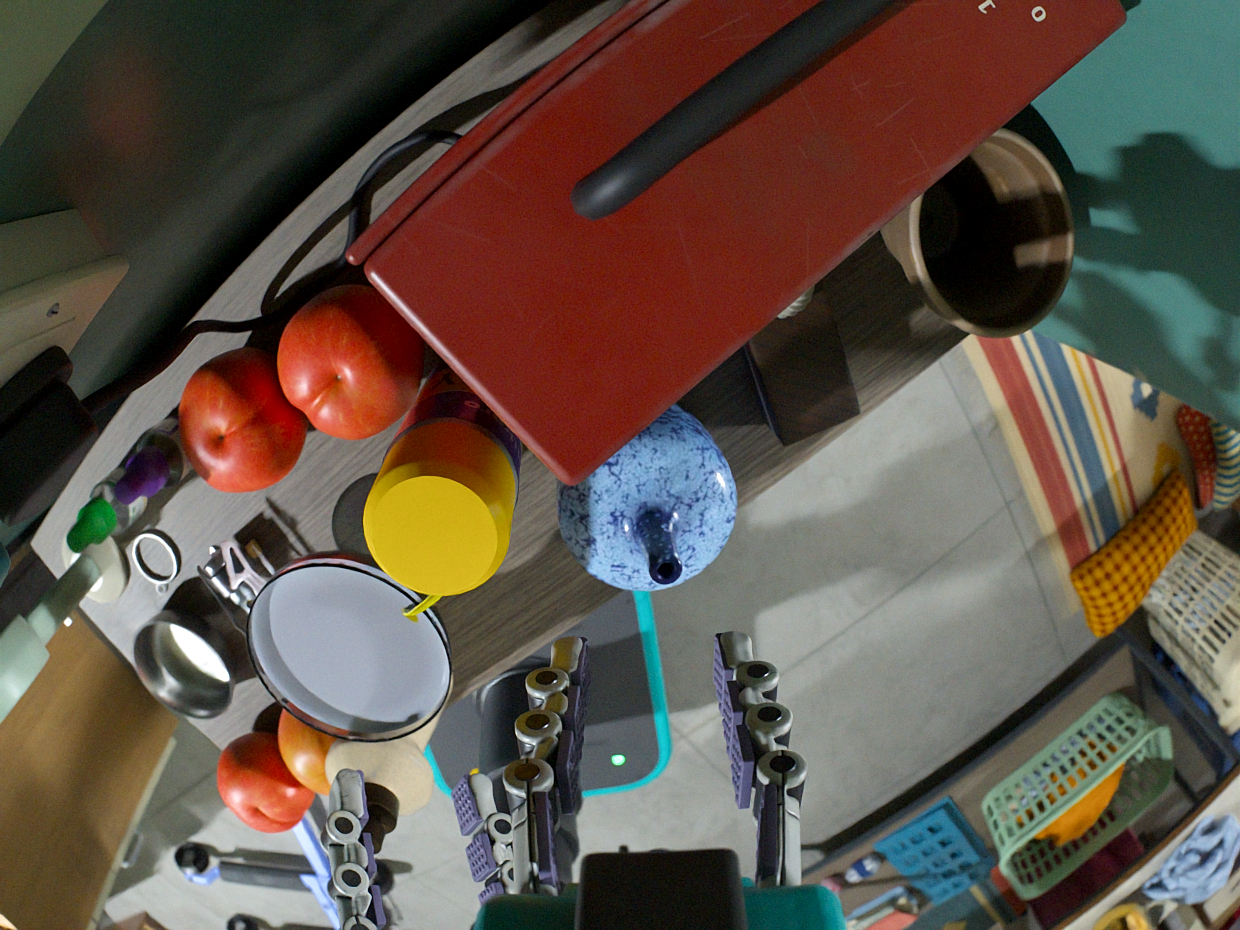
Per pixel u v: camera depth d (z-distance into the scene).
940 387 1.392
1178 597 1.566
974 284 0.400
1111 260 0.364
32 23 0.081
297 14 0.191
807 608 1.543
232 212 0.345
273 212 0.422
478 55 0.376
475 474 0.252
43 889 0.827
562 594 0.502
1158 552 1.437
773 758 0.204
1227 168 0.209
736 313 0.206
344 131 0.383
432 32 0.324
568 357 0.206
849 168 0.193
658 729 1.321
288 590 0.337
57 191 0.154
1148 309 0.353
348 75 0.294
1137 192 0.294
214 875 1.611
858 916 1.753
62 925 0.806
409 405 0.395
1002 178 0.366
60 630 1.319
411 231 0.190
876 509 1.474
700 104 0.153
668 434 0.386
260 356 0.386
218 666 0.500
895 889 1.752
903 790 1.810
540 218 0.192
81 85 0.120
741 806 0.213
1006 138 0.321
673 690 1.588
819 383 0.421
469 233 0.191
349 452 0.453
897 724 1.706
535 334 0.203
